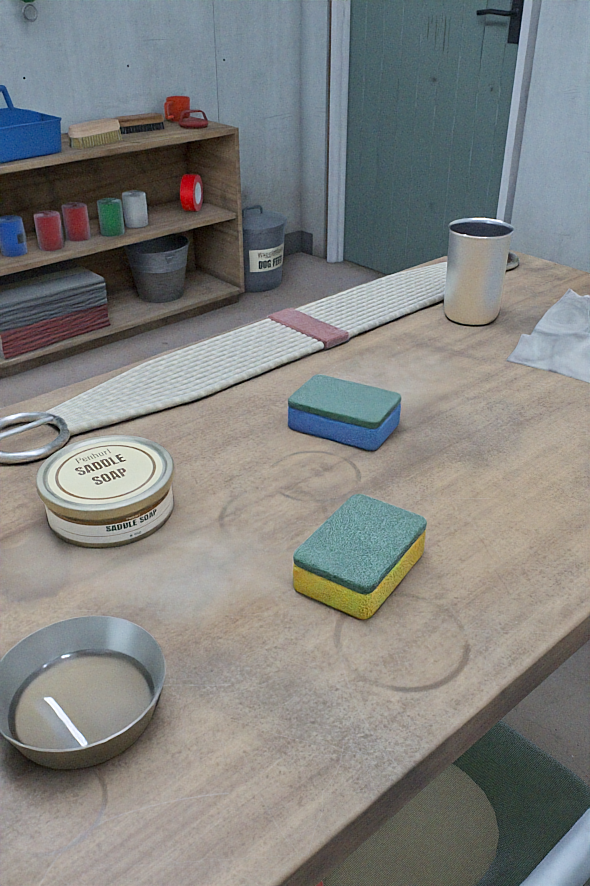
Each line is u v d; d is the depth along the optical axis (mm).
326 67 3220
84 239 2725
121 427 785
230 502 680
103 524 617
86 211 2701
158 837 427
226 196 3012
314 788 451
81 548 629
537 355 916
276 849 421
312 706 500
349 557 570
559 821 1216
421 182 3139
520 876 1146
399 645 543
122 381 847
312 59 3258
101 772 460
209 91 3081
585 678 1576
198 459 737
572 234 2673
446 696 506
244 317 3083
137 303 3024
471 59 2788
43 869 412
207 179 3063
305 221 3635
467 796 1293
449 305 990
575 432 776
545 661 546
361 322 975
